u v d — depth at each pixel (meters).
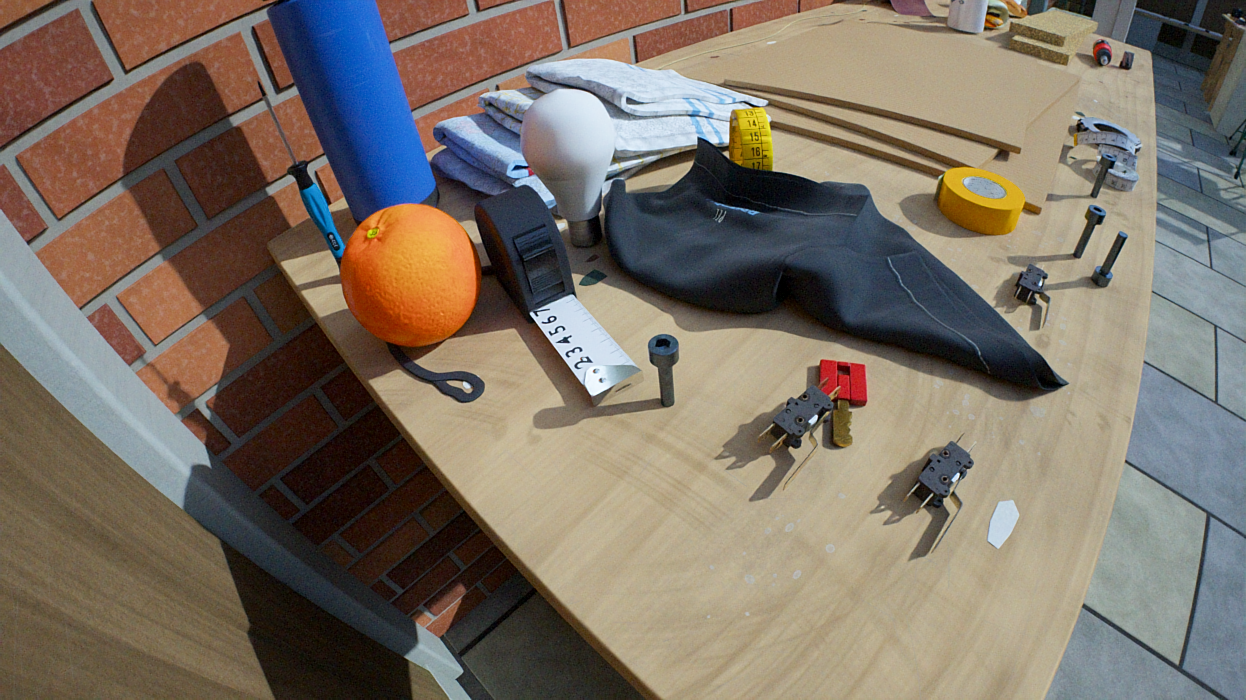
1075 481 0.186
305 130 0.426
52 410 0.262
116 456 0.324
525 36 0.533
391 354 0.299
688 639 0.175
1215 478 0.910
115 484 0.299
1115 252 0.247
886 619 0.167
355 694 0.485
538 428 0.249
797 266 0.253
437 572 0.891
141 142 0.324
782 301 0.283
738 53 0.642
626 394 0.256
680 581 0.190
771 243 0.285
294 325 0.512
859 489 0.205
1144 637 0.740
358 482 0.672
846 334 0.264
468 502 0.226
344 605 0.623
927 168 0.370
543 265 0.277
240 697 0.274
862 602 0.173
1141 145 0.380
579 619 0.185
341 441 0.624
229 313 0.453
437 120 0.518
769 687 0.159
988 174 0.327
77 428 0.285
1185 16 3.345
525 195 0.276
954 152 0.368
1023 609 0.157
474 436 0.250
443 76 0.495
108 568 0.245
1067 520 0.176
